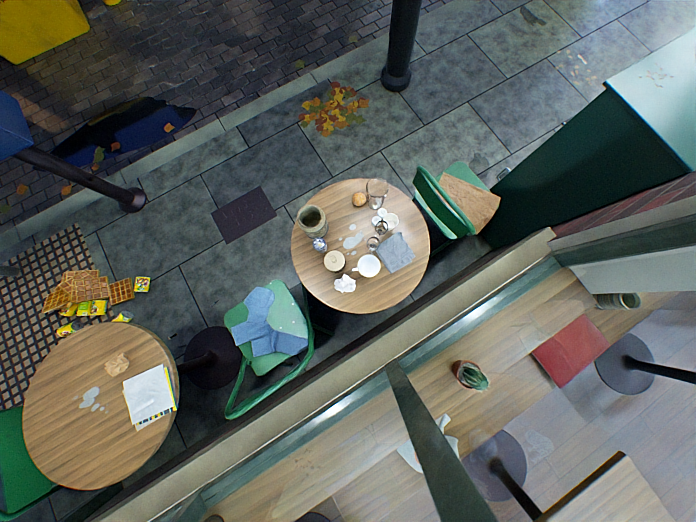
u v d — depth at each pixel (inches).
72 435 33.13
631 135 29.22
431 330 34.44
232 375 60.49
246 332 45.71
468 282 35.75
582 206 39.16
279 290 47.35
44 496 35.52
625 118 28.87
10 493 31.44
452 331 32.47
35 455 32.63
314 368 57.91
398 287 36.99
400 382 24.85
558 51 80.48
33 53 80.45
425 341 32.75
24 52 79.13
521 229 53.74
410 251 37.97
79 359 35.12
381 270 37.52
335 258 32.58
